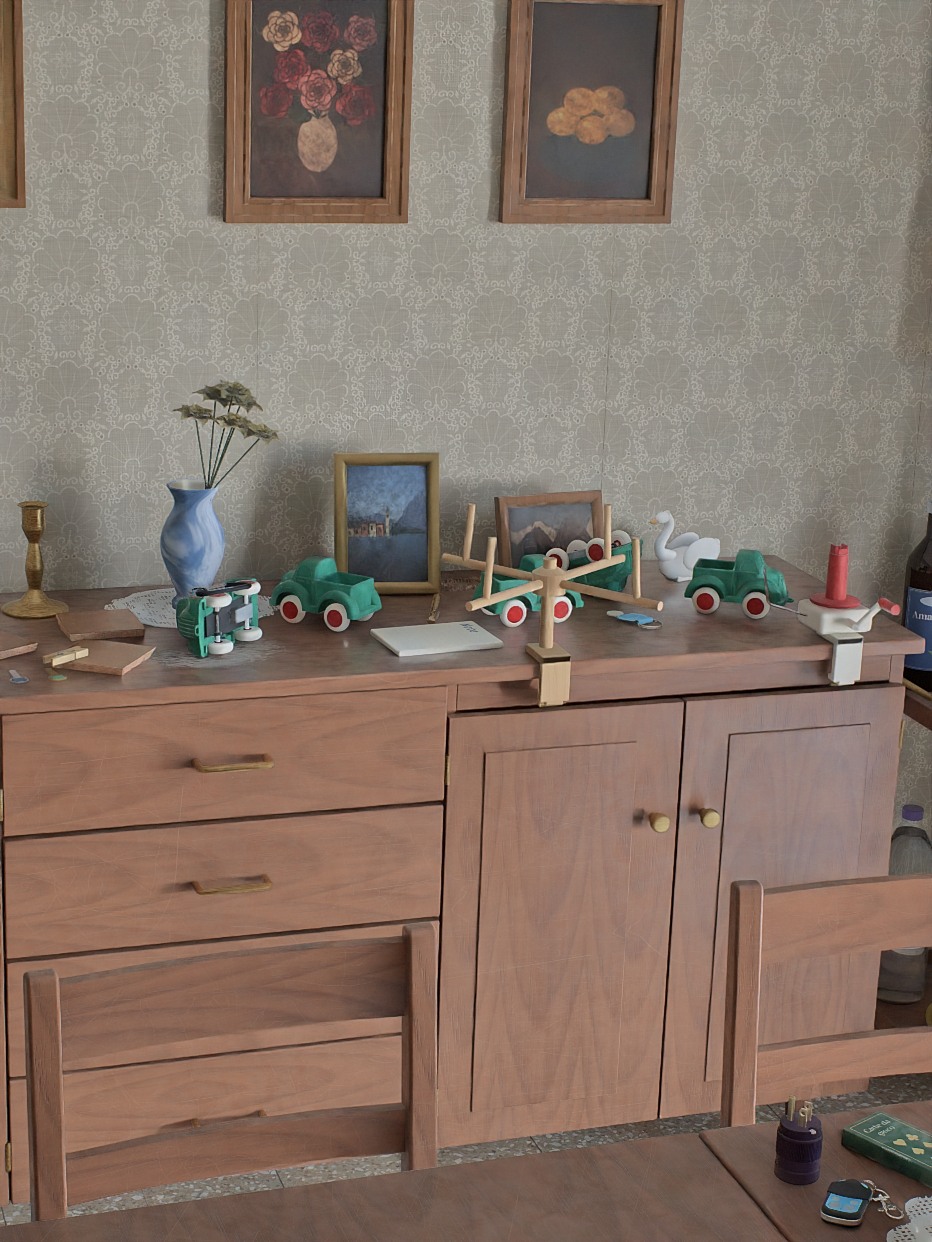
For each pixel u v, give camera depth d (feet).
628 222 10.756
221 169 10.137
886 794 10.330
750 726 10.003
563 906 9.942
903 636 10.142
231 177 10.099
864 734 10.192
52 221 9.965
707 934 10.231
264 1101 9.748
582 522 10.864
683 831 10.042
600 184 10.698
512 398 10.880
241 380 10.432
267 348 10.429
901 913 7.513
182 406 9.768
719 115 10.818
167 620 9.948
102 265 10.087
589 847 9.901
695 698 9.912
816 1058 7.523
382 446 10.737
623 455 11.147
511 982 9.964
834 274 11.240
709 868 10.138
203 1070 9.615
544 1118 10.225
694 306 11.049
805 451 11.461
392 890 9.664
